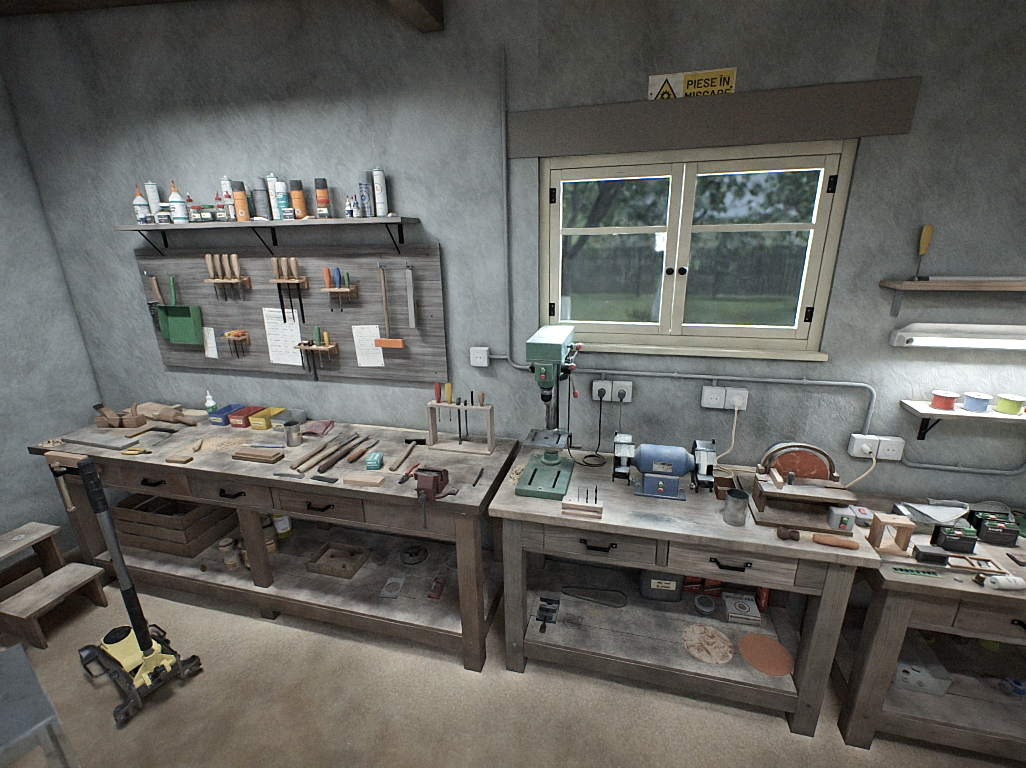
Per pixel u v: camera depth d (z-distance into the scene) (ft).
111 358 9.233
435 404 6.959
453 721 5.952
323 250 7.222
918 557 4.898
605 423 7.003
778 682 5.697
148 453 7.123
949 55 4.824
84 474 5.227
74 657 6.980
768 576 5.201
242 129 7.064
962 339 5.323
